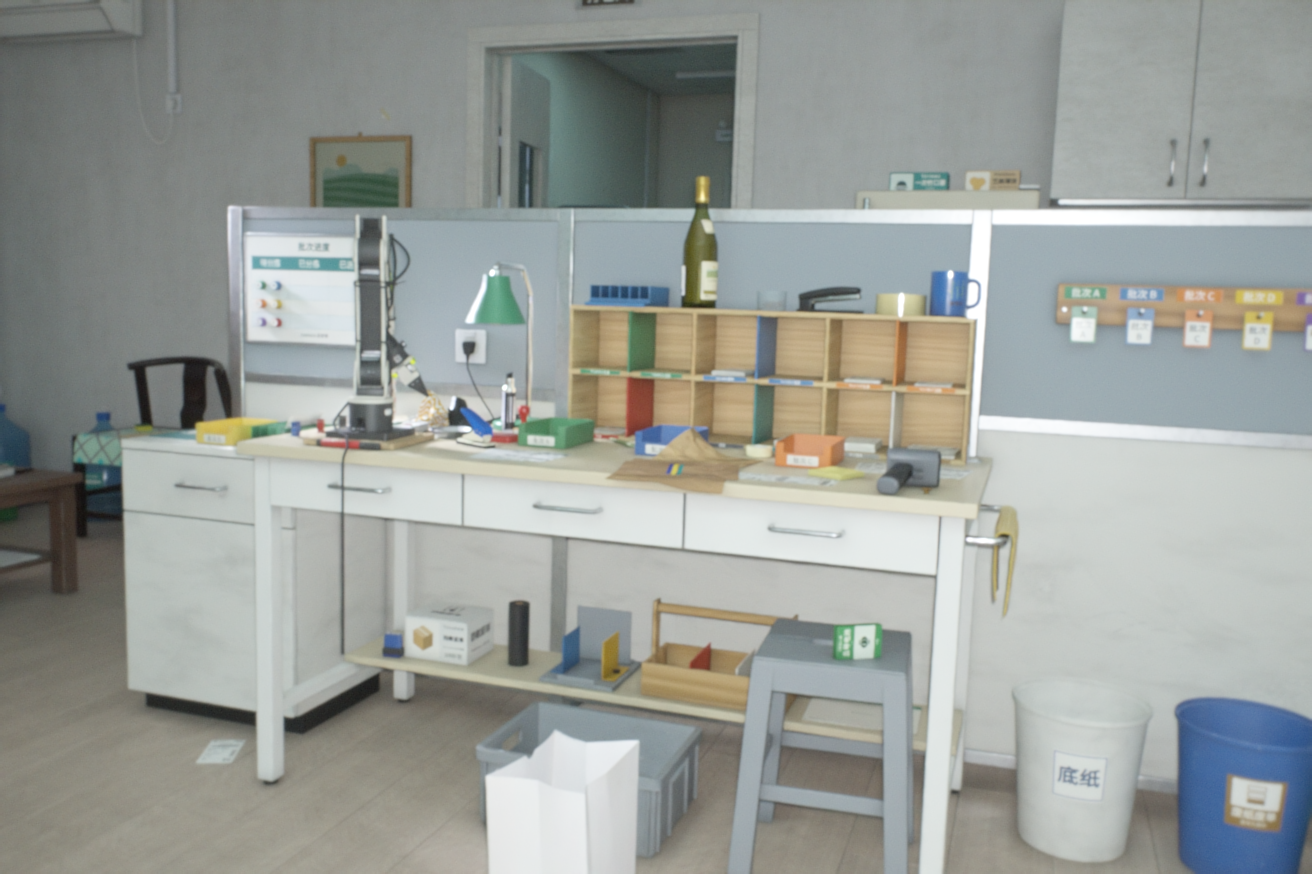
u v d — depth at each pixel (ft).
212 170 16.594
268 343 10.089
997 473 8.193
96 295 17.535
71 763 8.333
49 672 10.258
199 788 7.985
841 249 8.386
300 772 8.301
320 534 8.993
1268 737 7.509
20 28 16.853
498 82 15.388
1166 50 11.440
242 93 16.290
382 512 7.497
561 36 14.574
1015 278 8.007
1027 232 7.950
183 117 16.666
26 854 6.991
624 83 28.561
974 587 8.153
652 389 8.877
